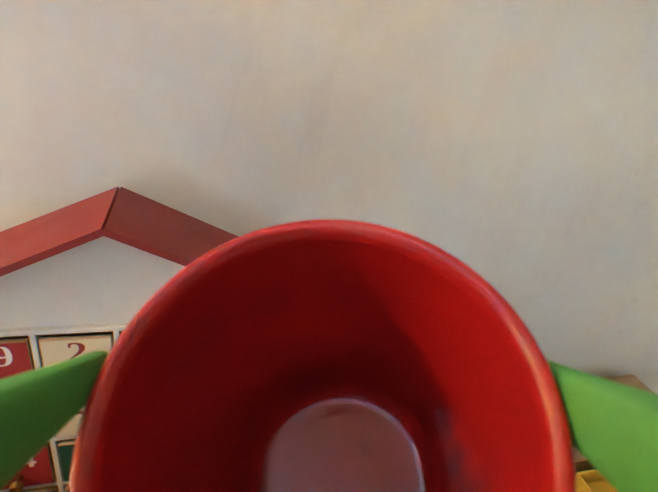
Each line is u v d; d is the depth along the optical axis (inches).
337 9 14.69
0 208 14.94
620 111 19.31
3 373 13.10
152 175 15.65
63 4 12.88
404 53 15.88
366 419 6.83
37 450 3.35
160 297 4.46
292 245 4.87
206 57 14.38
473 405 4.89
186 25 13.84
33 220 13.54
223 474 5.76
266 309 5.46
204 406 5.37
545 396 3.65
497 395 4.35
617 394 3.14
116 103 14.35
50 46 13.25
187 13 13.71
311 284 5.35
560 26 16.88
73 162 14.84
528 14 16.37
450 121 17.54
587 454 3.35
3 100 13.58
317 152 16.76
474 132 18.02
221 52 14.42
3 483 3.00
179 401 4.94
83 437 3.78
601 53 17.82
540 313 24.01
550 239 21.73
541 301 23.60
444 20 15.71
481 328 4.34
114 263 12.47
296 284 5.32
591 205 21.37
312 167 16.98
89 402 3.94
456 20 15.81
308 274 5.22
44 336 13.36
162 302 4.47
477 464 4.84
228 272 4.82
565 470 3.33
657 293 25.64
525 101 17.96
